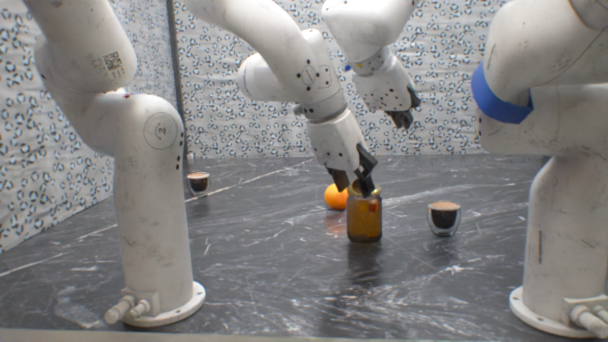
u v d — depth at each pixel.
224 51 1.749
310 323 0.606
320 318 0.618
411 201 1.140
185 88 1.797
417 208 1.082
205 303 0.671
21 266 0.833
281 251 0.855
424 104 1.712
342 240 0.898
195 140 1.843
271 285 0.720
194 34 1.749
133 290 0.624
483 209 1.054
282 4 1.686
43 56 0.559
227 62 1.758
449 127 1.722
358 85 0.851
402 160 1.649
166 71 1.704
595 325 0.520
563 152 0.538
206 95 1.798
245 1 0.577
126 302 0.612
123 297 0.620
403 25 0.676
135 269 0.613
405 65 1.689
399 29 0.667
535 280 0.582
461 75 1.676
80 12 0.501
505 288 0.679
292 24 0.602
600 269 0.550
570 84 0.480
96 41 0.518
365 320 0.608
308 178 1.430
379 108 0.878
